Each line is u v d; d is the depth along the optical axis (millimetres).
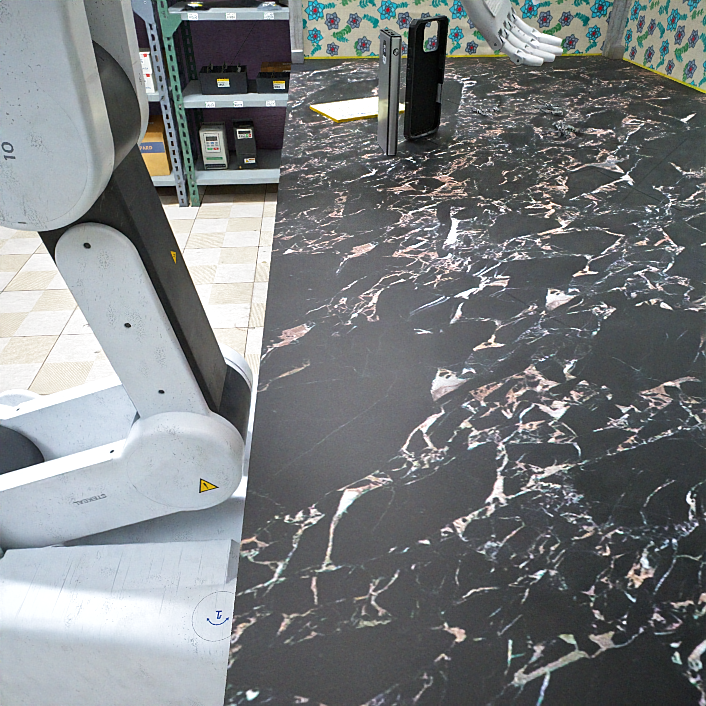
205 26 2714
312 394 392
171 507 782
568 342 441
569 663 248
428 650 253
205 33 2731
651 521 308
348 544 296
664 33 1228
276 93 2597
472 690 239
